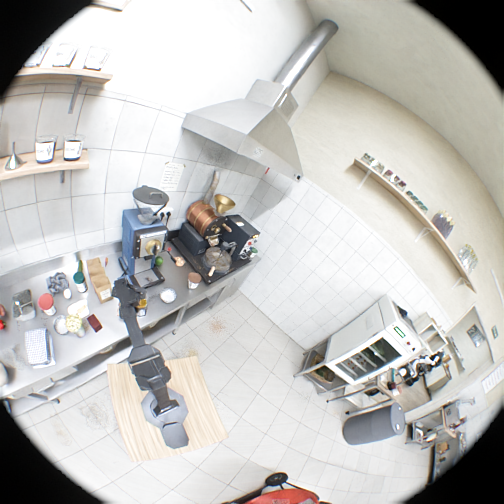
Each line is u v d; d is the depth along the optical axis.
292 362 1.847
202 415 0.500
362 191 1.365
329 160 1.451
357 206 1.427
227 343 1.686
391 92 0.803
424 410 1.024
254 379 1.463
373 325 1.197
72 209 0.527
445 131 0.621
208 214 1.218
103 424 0.436
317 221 1.677
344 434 1.055
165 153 0.812
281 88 0.735
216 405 1.078
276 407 1.264
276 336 2.092
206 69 0.548
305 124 1.455
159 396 0.297
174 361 0.656
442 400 0.834
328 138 1.387
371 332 1.147
